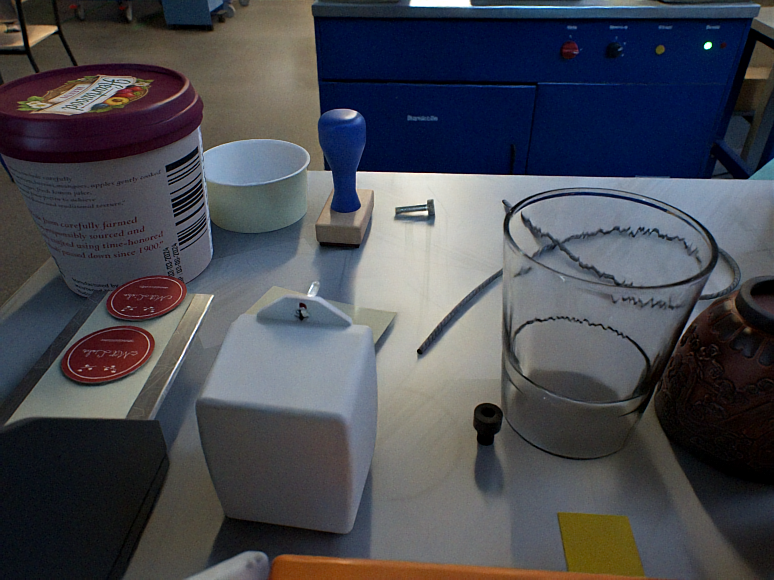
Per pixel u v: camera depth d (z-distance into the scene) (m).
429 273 0.401
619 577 0.180
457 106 1.774
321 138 0.403
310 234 0.443
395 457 0.278
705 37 1.648
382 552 0.240
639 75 1.712
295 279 0.396
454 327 0.355
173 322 0.310
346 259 0.416
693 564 0.237
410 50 1.712
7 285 1.983
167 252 0.367
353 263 0.411
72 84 0.362
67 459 0.192
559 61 1.704
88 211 0.334
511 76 1.734
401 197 0.492
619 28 1.647
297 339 0.235
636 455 0.279
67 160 0.312
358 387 0.221
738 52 1.664
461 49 1.702
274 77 3.852
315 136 3.039
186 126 0.342
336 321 0.242
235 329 0.240
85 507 0.204
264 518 0.246
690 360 0.271
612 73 1.713
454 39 1.688
